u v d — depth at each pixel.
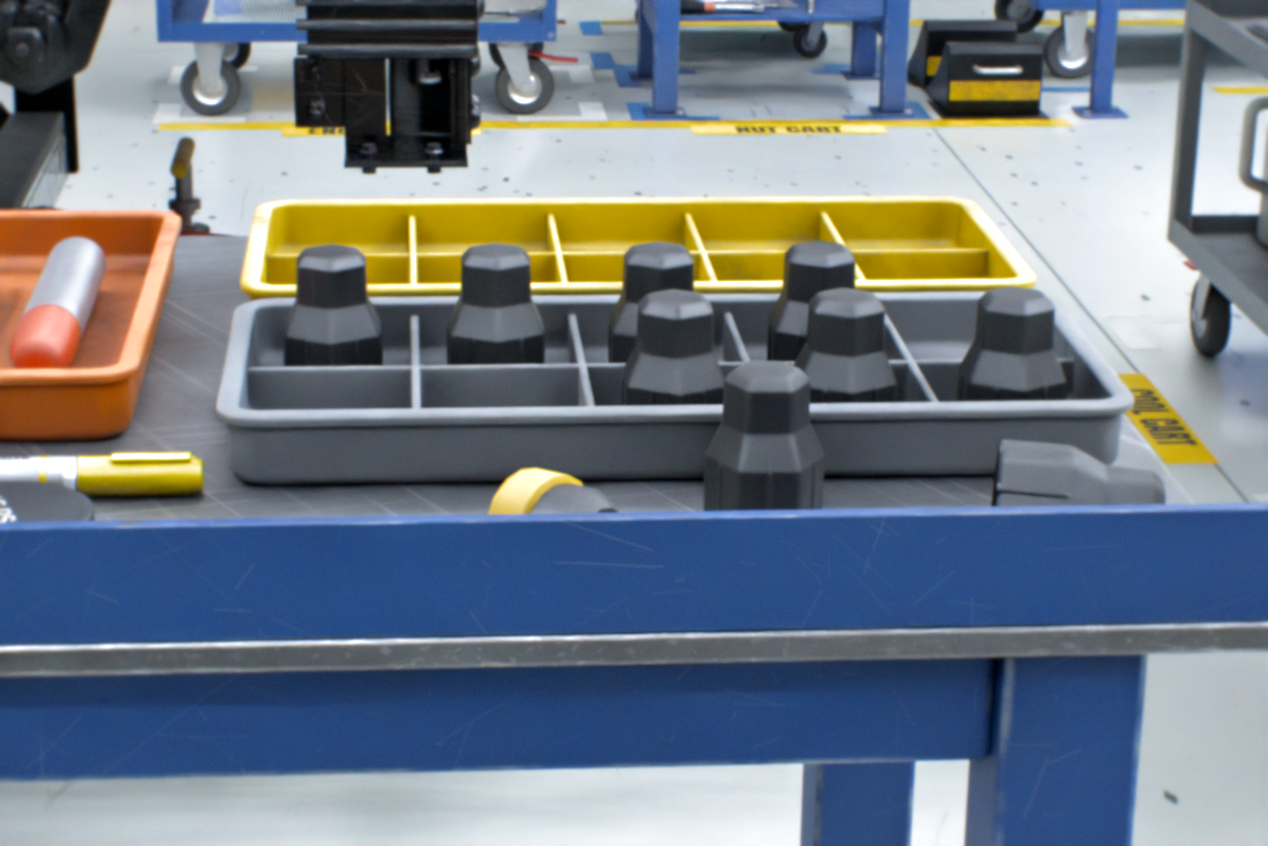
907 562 0.871
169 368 1.126
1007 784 0.940
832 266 1.078
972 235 1.265
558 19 6.098
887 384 1.024
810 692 0.933
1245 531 0.877
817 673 0.931
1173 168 4.128
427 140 2.827
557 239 1.238
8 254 1.249
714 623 0.873
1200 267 3.998
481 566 0.860
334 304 1.066
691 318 1.009
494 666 0.872
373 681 0.919
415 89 3.054
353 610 0.861
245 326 1.083
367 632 0.864
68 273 1.153
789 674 0.930
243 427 0.984
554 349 1.129
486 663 0.871
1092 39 6.104
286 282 1.210
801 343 1.084
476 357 1.075
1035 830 0.947
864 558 0.869
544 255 1.215
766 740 0.938
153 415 1.069
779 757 0.940
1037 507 0.873
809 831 1.386
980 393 1.028
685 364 1.012
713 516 0.861
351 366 1.055
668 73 5.682
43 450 1.029
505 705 0.926
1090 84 5.788
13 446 1.033
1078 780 0.941
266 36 5.555
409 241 1.233
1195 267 4.174
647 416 0.989
